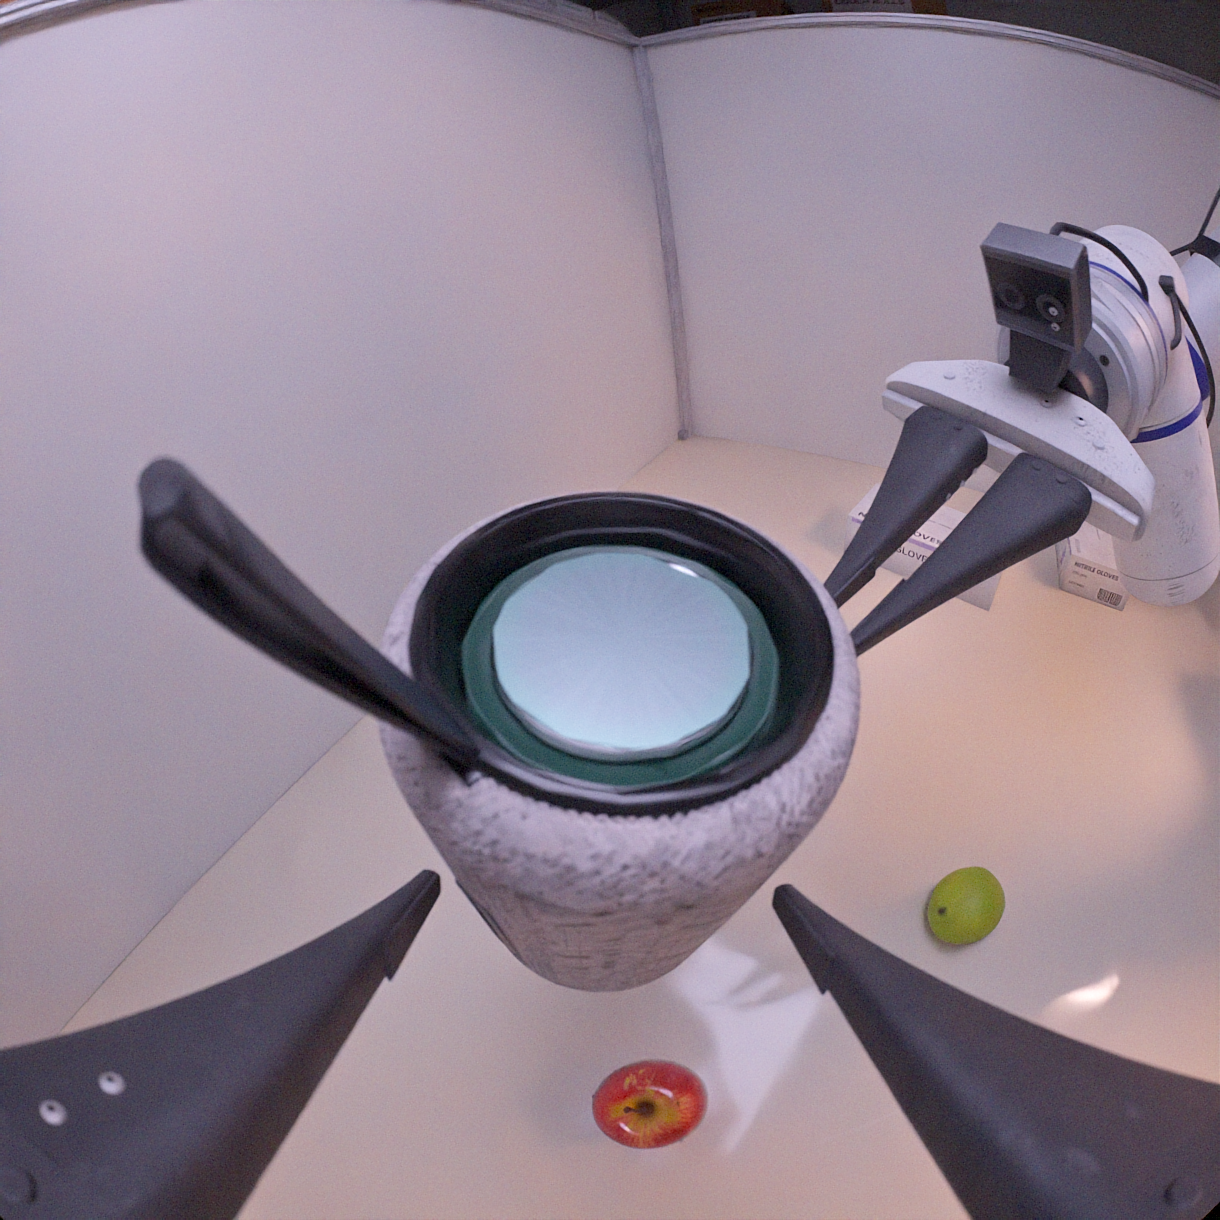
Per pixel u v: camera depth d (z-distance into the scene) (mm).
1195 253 184
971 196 565
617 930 85
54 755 297
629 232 826
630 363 938
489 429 704
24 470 245
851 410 939
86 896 314
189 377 360
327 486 525
